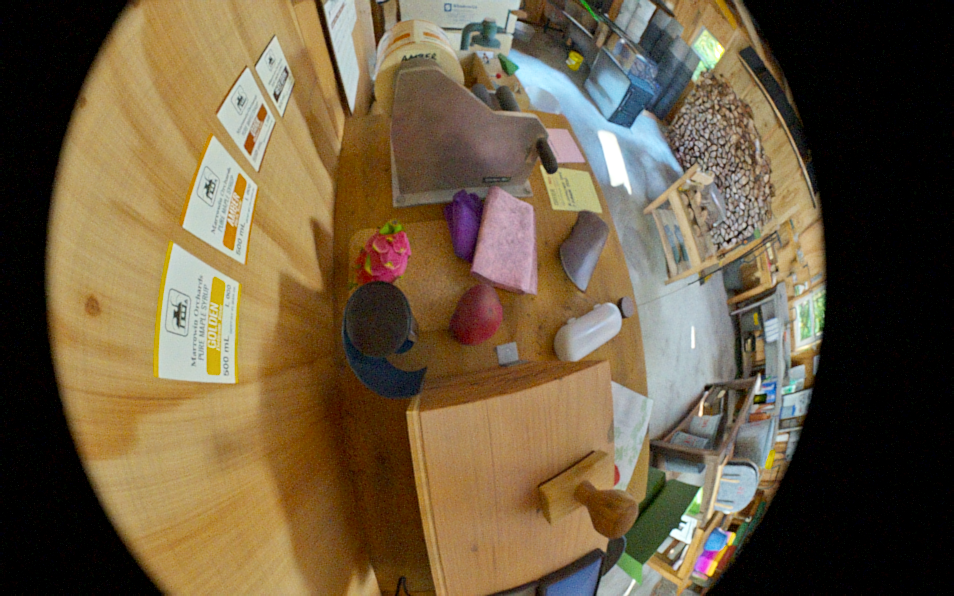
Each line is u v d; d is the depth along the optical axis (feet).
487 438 0.478
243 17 0.324
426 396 0.669
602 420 0.482
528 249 1.256
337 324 1.214
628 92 4.779
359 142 1.566
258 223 0.617
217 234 0.423
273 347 0.642
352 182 1.463
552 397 0.504
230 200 0.471
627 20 5.817
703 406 3.005
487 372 1.013
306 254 0.977
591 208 1.470
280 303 0.725
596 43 4.804
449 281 1.282
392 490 0.977
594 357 1.191
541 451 0.466
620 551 0.509
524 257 1.234
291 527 0.424
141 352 0.164
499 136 1.055
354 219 1.387
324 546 0.531
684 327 4.175
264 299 0.629
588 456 0.443
